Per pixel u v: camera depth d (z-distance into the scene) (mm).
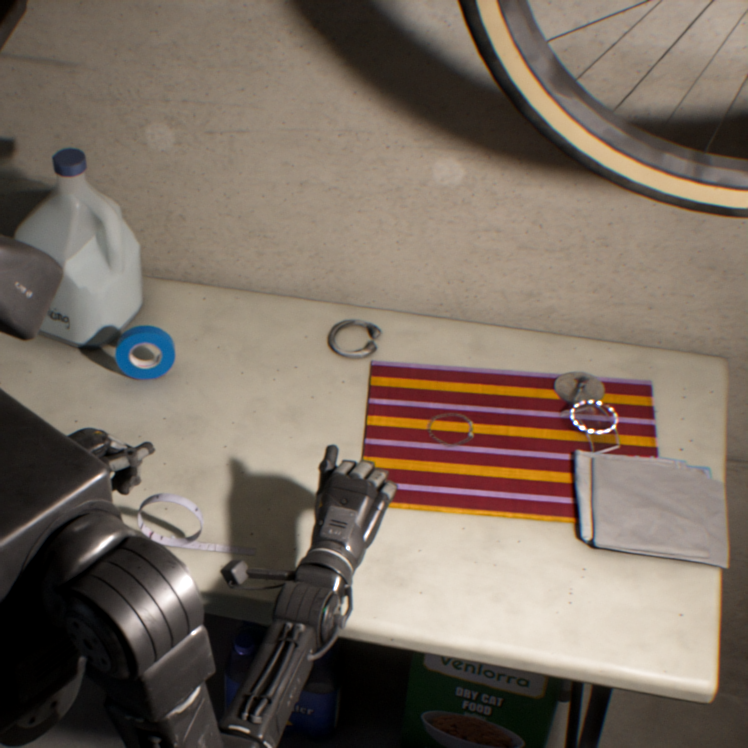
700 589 1838
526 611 1824
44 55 2084
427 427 2038
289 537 1919
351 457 2012
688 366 2111
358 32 1938
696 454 1994
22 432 1331
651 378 2097
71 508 1286
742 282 2053
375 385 2101
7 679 1357
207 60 2024
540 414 2050
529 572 1866
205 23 1986
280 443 2035
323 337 2180
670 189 1597
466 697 2420
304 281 2246
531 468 1981
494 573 1866
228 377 2128
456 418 2050
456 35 1907
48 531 1279
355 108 2018
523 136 1983
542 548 1892
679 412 2049
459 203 2081
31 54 2089
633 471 1953
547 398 2071
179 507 1961
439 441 2018
